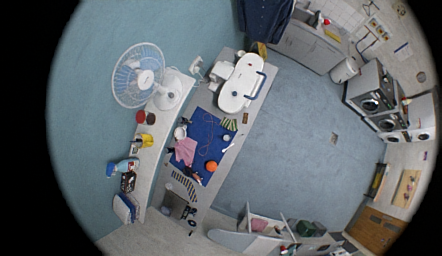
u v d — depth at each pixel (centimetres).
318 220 165.4
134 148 51.2
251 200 177.7
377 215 87.0
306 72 213.8
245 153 190.9
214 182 103.4
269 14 83.1
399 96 93.8
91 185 21.0
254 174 185.5
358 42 124.1
